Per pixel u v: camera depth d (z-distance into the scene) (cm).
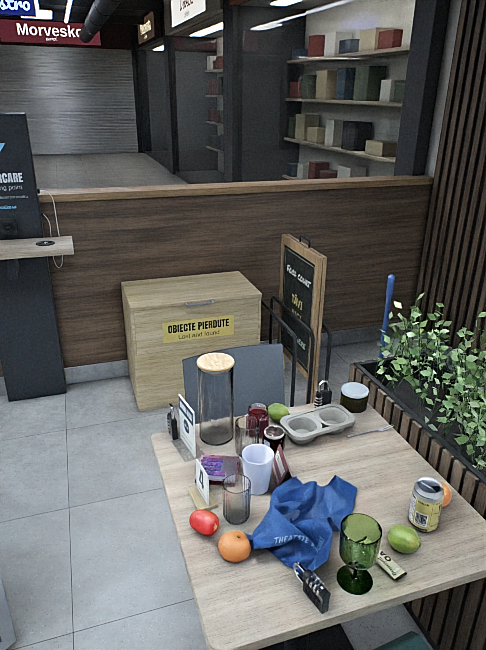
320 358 357.5
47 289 285.0
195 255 317.0
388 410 177.7
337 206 334.5
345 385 167.0
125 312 301.4
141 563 201.2
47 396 309.4
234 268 328.5
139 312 272.0
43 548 207.3
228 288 296.4
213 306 284.2
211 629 98.1
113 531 215.5
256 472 126.7
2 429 279.1
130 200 292.3
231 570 110.1
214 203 308.2
